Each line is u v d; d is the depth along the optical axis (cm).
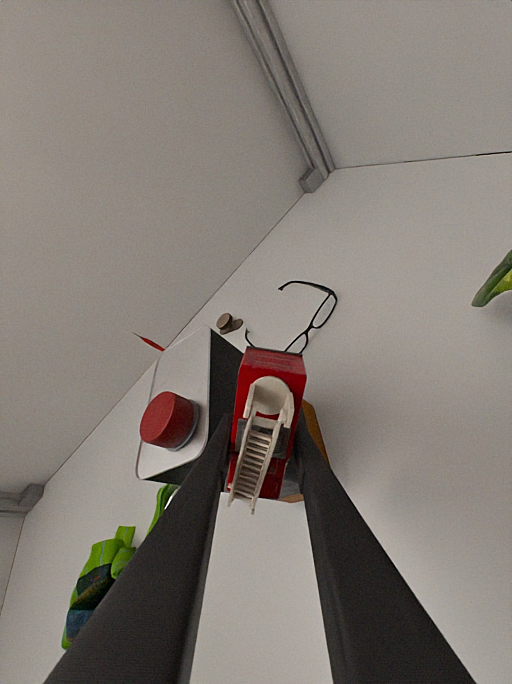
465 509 20.1
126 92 41.3
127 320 58.6
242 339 48.7
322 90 46.9
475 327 26.1
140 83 41.5
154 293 58.5
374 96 41.1
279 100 50.9
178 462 14.6
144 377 65.4
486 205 32.2
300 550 25.5
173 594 5.7
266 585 25.7
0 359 50.7
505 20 25.8
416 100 37.3
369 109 43.4
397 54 34.6
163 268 56.9
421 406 25.5
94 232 48.1
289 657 21.9
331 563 6.4
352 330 34.9
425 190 39.8
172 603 5.6
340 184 55.7
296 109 50.5
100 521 46.7
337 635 5.4
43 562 51.1
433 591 19.0
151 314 60.5
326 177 60.3
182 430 14.6
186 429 14.7
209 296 65.2
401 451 24.6
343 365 33.0
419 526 21.2
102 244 49.6
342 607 5.6
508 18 25.6
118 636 5.0
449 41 30.0
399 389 27.5
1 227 42.0
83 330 55.3
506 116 31.6
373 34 34.7
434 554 19.9
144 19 38.5
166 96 43.7
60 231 45.7
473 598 17.7
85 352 57.6
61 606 41.7
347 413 29.6
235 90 47.7
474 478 20.7
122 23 37.7
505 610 16.7
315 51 42.2
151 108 43.6
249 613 25.3
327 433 29.8
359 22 34.8
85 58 37.6
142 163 46.5
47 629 41.0
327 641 6.0
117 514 44.9
